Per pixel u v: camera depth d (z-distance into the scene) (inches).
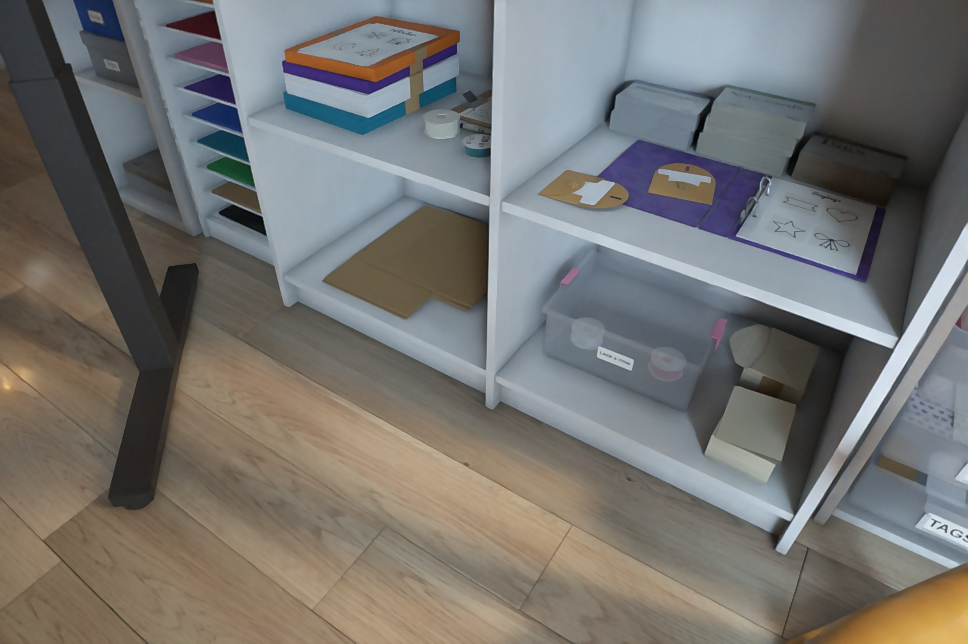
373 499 43.94
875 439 36.73
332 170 58.01
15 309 59.14
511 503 43.88
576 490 44.78
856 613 22.89
